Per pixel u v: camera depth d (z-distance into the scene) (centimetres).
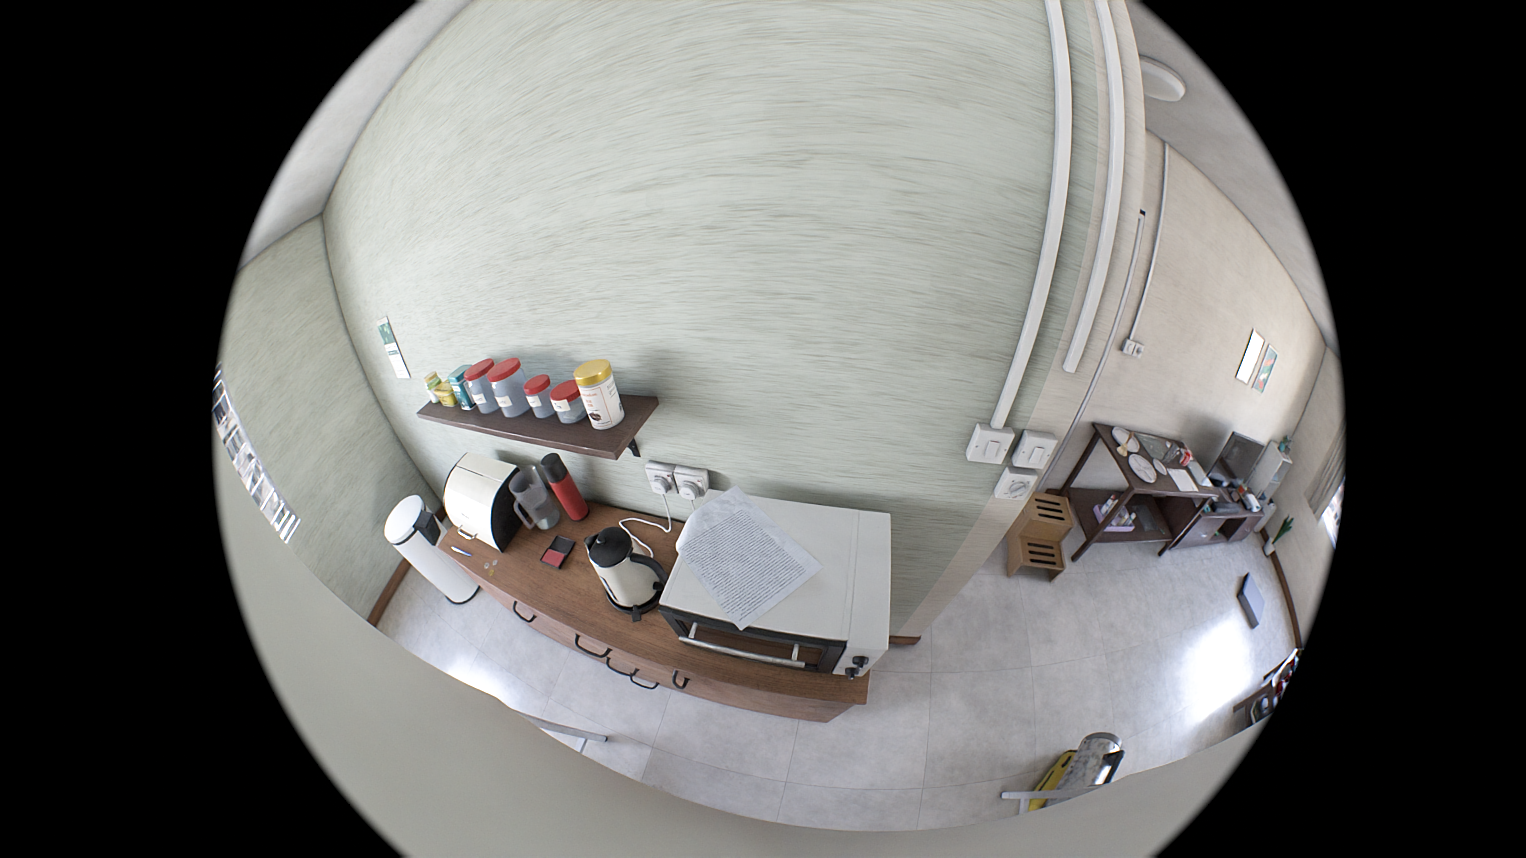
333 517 88.8
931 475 77.7
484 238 57.1
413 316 77.1
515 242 57.7
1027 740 93.4
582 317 68.4
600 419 67.8
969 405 64.3
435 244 58.2
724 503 81.0
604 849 14.5
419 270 64.2
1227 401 111.7
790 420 75.8
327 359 80.9
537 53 27.3
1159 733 56.3
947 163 38.4
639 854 16.3
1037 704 107.0
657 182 48.2
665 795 46.6
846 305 57.6
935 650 142.6
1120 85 14.6
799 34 28.2
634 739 108.5
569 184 48.8
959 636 146.5
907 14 22.0
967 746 100.2
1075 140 27.6
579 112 38.7
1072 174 31.8
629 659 90.0
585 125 40.7
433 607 136.8
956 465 74.4
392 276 66.4
